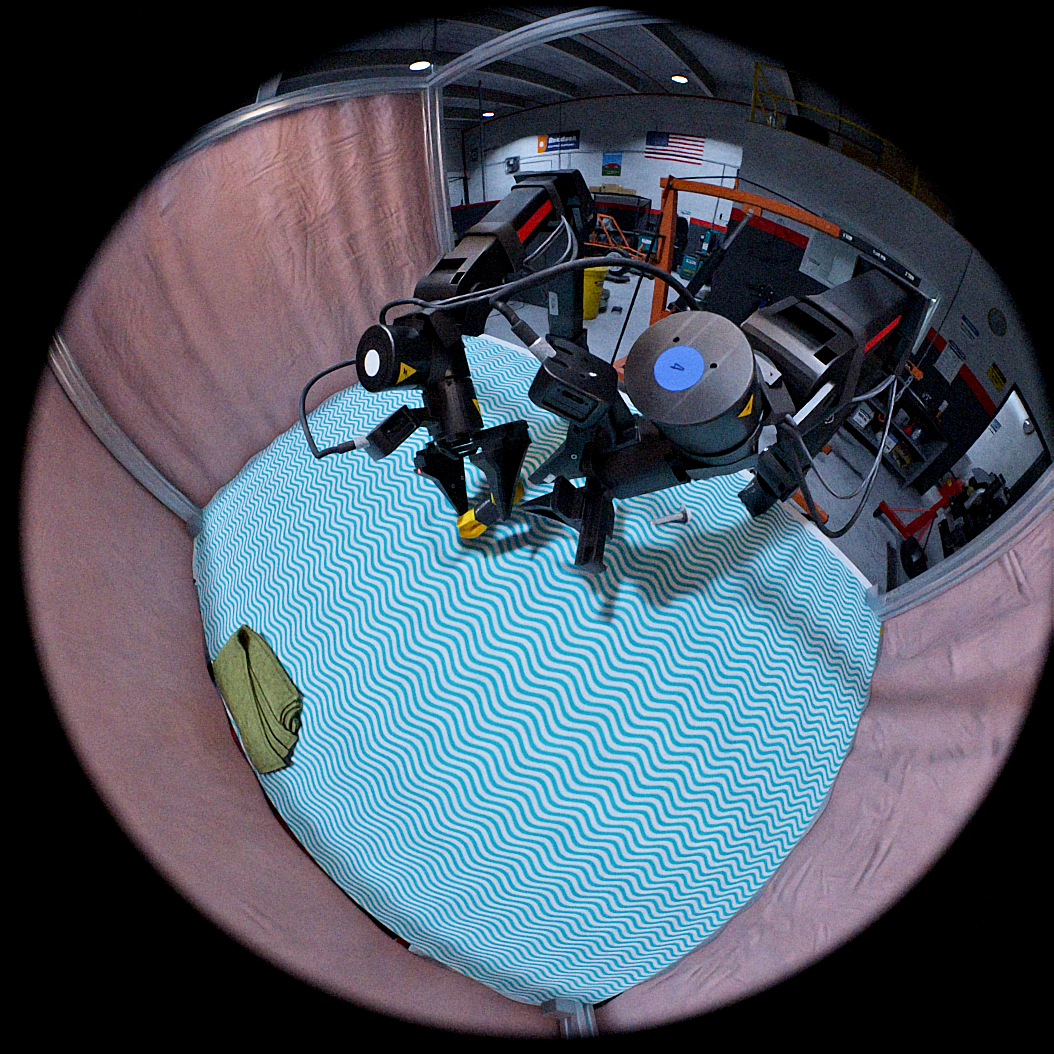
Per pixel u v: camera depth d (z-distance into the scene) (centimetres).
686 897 12.4
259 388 43.4
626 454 18.7
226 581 34.6
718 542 40.7
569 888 15.7
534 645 33.4
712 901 10.7
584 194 21.4
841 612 33.0
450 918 11.3
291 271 31.8
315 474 47.7
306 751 23.0
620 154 312.3
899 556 96.9
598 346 223.1
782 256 150.6
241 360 35.5
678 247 467.1
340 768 22.8
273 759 19.4
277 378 46.5
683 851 17.6
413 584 37.1
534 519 42.6
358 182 25.0
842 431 191.6
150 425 21.7
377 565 38.3
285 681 26.9
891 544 122.7
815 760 20.9
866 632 30.2
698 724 27.4
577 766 25.6
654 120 175.1
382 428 21.1
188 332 20.1
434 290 20.4
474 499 44.3
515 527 41.9
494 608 35.8
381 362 19.3
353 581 36.8
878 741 15.4
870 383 17.1
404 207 37.6
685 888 13.5
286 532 40.7
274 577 36.1
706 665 31.4
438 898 13.4
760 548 40.1
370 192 29.1
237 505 43.9
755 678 29.7
